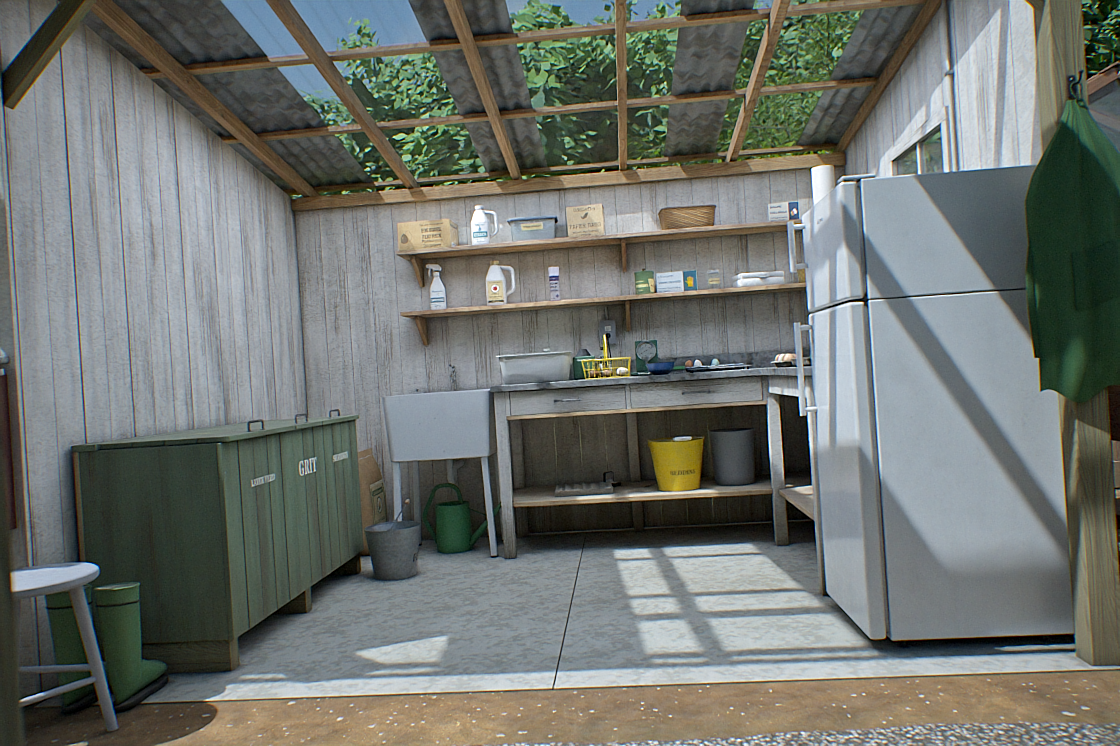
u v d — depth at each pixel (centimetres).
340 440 394.0
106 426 303.3
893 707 217.5
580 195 483.9
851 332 257.5
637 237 461.3
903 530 256.3
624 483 472.5
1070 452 239.0
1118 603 234.3
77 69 300.1
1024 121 266.9
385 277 493.1
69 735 234.9
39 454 267.8
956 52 314.6
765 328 475.8
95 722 243.2
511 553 424.5
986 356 254.2
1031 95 261.5
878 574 257.0
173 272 356.6
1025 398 253.3
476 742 212.8
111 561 280.9
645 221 480.8
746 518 476.8
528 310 486.4
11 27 267.9
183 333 361.5
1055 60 235.1
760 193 475.7
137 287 328.7
